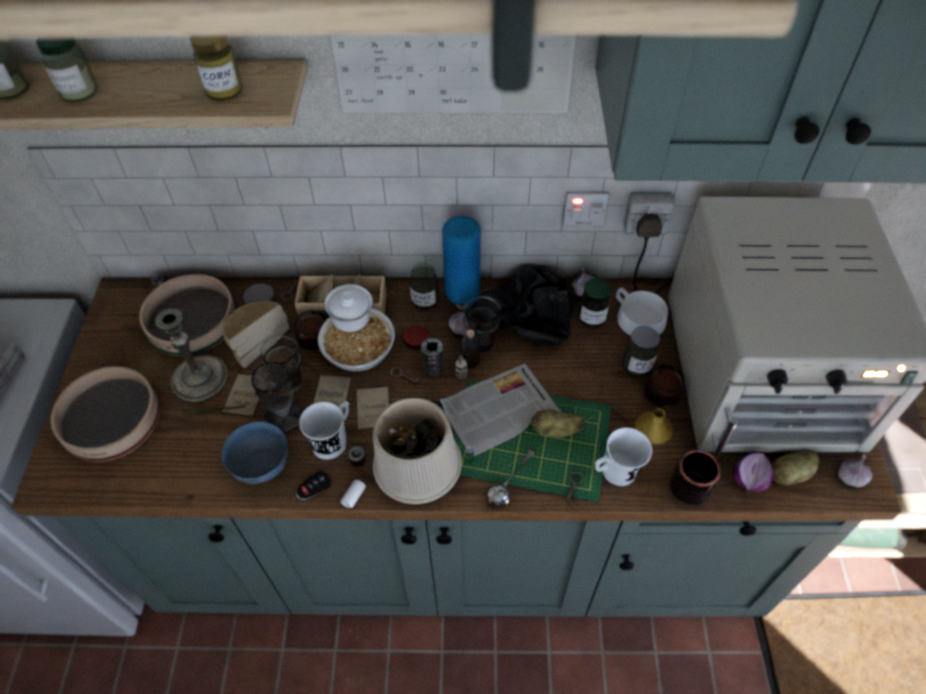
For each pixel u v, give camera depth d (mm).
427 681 2071
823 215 1423
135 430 1459
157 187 1539
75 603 1870
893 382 1268
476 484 1438
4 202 1581
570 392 1562
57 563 1708
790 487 1430
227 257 1705
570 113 1396
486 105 1381
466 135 1438
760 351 1231
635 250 1677
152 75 1281
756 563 1729
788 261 1351
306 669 2090
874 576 2238
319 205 1577
